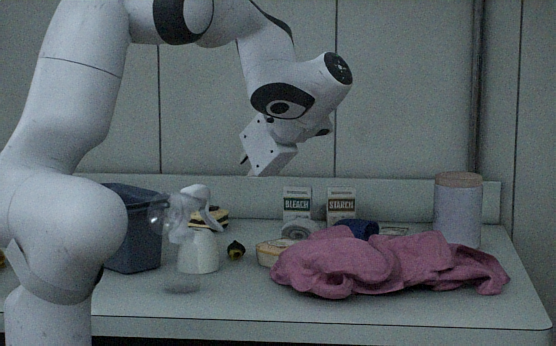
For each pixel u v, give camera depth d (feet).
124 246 6.164
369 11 7.463
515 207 7.627
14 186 4.217
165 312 5.511
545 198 7.593
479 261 6.163
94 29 4.241
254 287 5.978
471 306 5.632
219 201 7.760
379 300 5.735
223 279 6.141
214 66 7.645
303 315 5.468
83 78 4.211
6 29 7.743
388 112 7.586
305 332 5.373
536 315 5.479
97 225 4.018
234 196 7.741
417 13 7.433
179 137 7.771
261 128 6.211
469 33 7.424
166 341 5.657
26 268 4.148
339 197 7.370
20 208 4.135
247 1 5.479
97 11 4.260
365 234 6.932
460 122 7.549
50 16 7.693
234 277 6.184
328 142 7.670
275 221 7.678
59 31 4.248
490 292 5.829
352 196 7.373
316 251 5.729
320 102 5.778
